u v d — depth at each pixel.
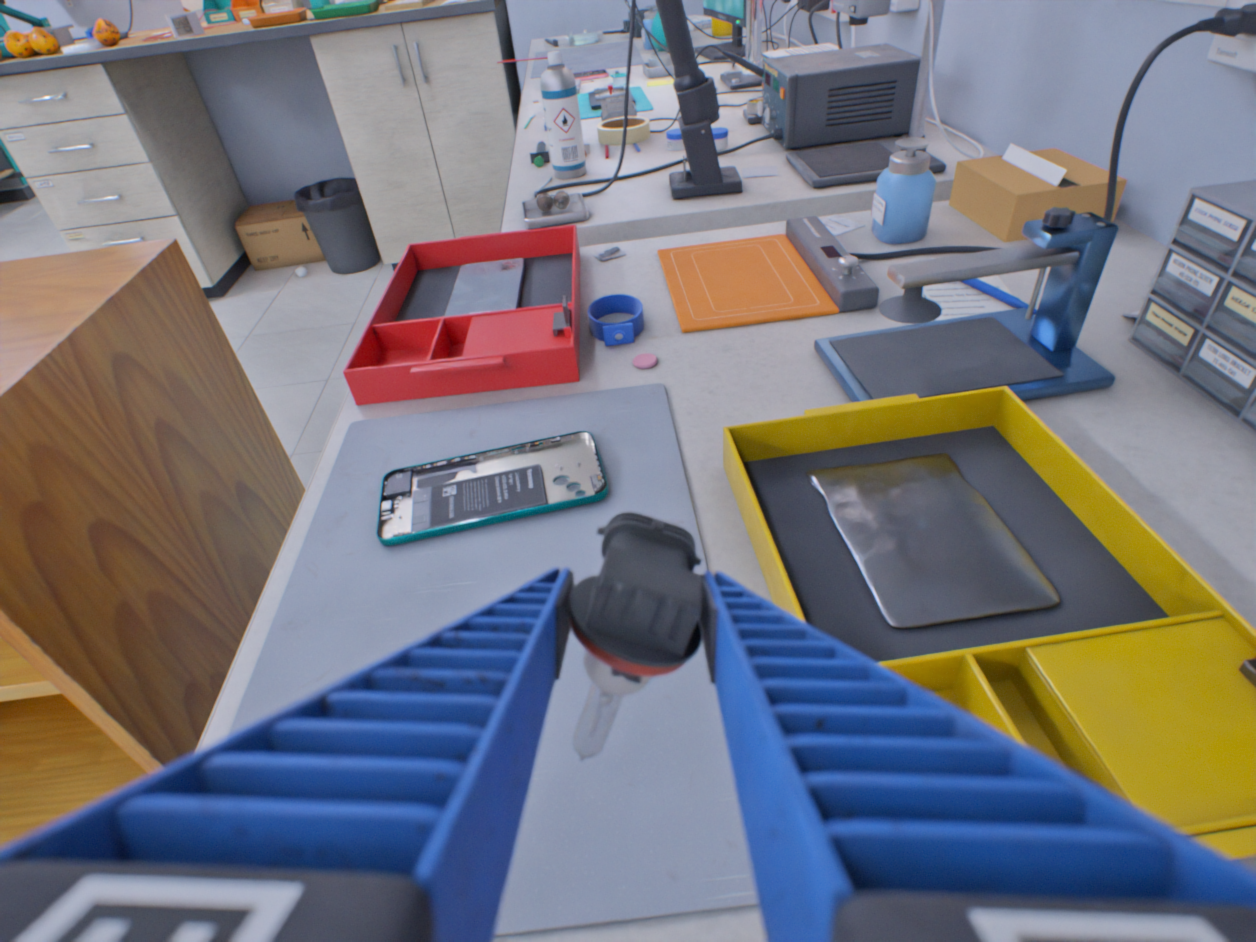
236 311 2.761
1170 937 0.053
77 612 0.533
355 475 0.531
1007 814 0.075
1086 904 0.056
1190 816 0.265
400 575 0.444
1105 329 0.588
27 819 0.782
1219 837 0.254
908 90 1.015
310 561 0.462
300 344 2.476
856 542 0.418
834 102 1.018
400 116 2.462
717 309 0.676
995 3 0.930
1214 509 0.422
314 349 2.435
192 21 2.290
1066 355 0.543
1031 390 0.514
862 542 0.417
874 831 0.066
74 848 0.065
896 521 0.427
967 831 0.067
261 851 0.069
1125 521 0.384
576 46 2.073
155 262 0.687
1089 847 0.066
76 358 0.567
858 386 0.539
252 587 0.786
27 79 2.309
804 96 1.010
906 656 0.360
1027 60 0.879
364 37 2.305
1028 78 0.882
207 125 2.910
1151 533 0.367
